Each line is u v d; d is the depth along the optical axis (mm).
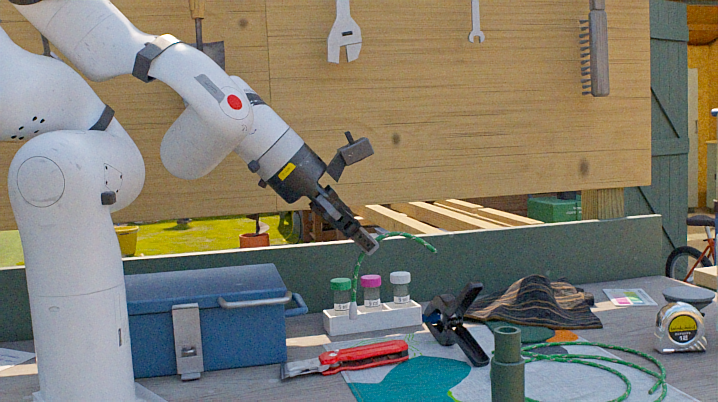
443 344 935
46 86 663
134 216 1074
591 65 1161
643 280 1256
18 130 645
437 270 1187
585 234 1244
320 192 863
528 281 1080
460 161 1185
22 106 632
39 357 648
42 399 657
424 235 1178
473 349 881
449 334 913
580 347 902
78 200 620
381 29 1132
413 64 1150
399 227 2863
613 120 1243
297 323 1090
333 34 1064
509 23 1180
